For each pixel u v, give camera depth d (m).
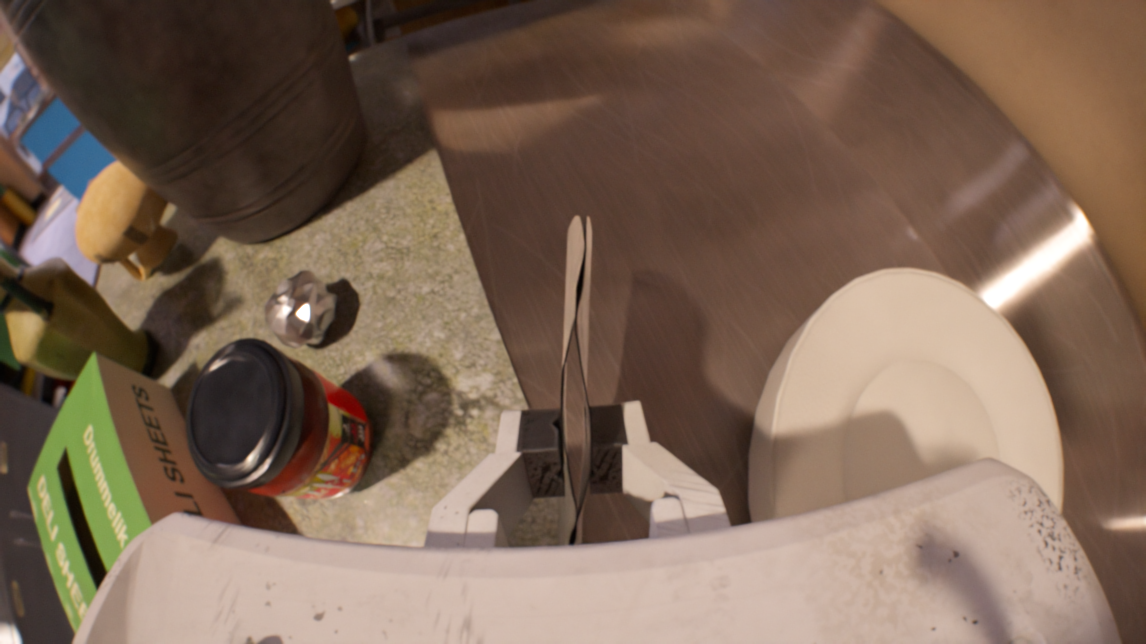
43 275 0.116
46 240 1.482
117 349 0.180
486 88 0.328
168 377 0.214
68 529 0.099
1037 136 0.157
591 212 0.270
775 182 0.286
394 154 0.291
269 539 0.060
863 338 0.193
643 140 0.300
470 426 0.210
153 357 0.215
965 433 0.184
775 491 0.159
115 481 0.117
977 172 0.201
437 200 0.271
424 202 0.270
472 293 0.242
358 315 0.235
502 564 0.059
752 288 0.249
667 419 0.216
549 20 0.383
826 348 0.188
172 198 0.182
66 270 0.133
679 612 0.050
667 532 0.071
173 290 0.243
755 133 0.309
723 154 0.296
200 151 0.160
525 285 0.248
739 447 0.210
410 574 0.056
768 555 0.056
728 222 0.269
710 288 0.248
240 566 0.053
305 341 0.208
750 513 0.177
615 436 0.096
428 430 0.209
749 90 0.335
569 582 0.056
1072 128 0.129
